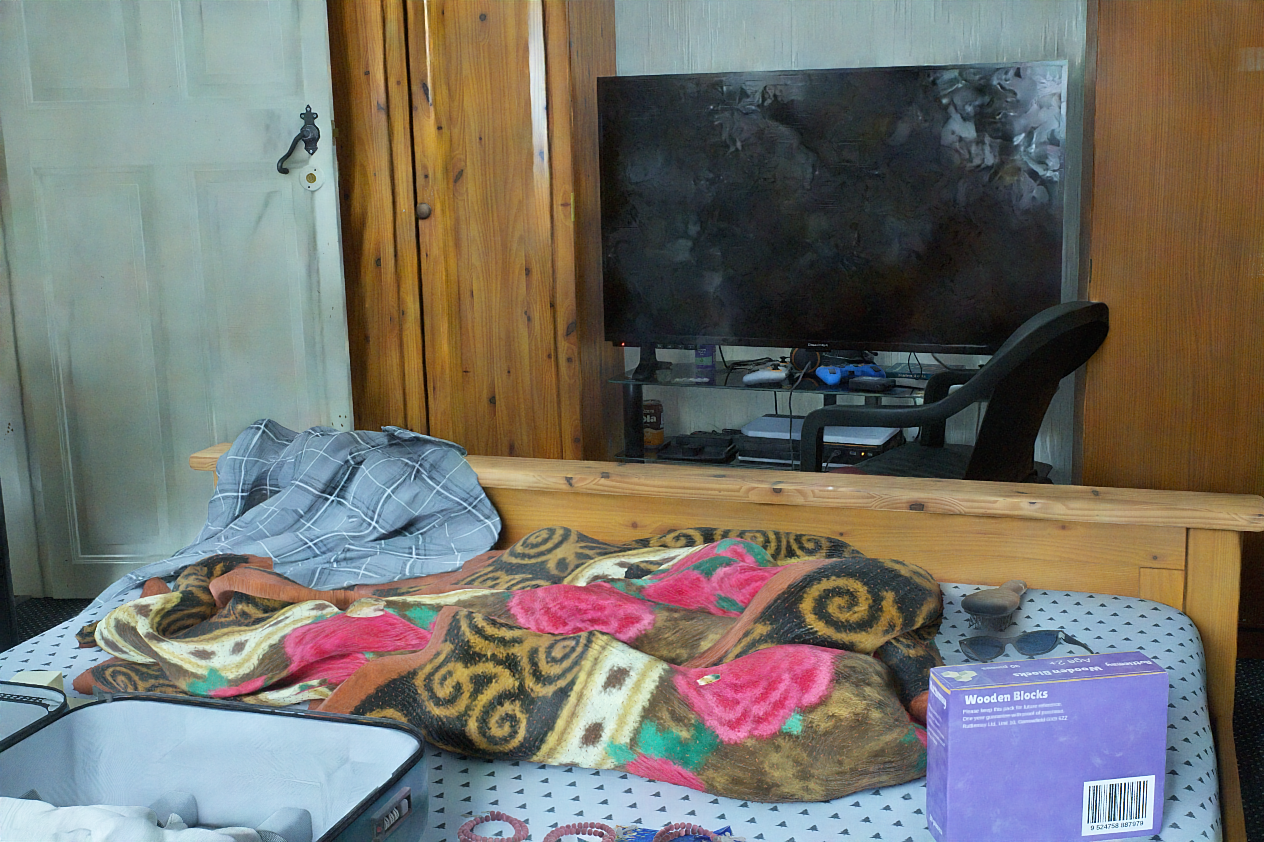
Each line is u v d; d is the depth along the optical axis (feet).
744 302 11.804
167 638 5.873
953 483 7.171
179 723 4.922
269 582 5.902
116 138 11.407
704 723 4.952
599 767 5.011
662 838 4.636
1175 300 9.922
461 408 12.195
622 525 7.733
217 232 11.531
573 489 7.558
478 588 6.227
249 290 11.604
